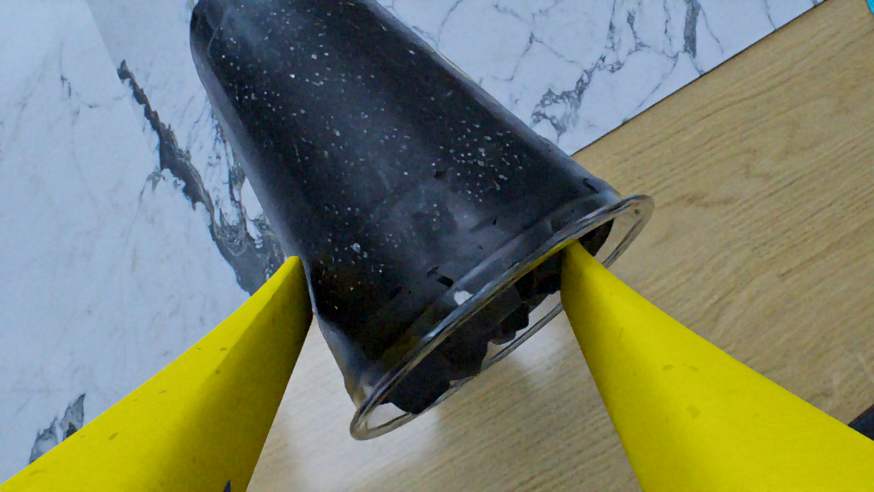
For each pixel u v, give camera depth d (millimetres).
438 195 105
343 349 116
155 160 364
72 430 294
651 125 336
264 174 134
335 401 287
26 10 446
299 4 140
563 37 369
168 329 312
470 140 114
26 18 441
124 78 400
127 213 349
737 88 340
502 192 105
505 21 380
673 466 63
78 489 56
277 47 135
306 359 299
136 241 339
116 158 369
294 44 133
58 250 343
